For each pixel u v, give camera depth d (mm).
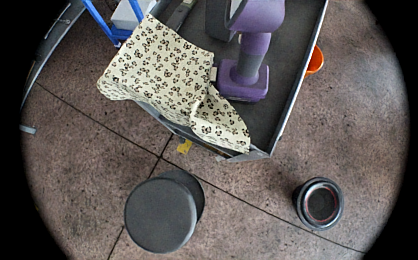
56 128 1243
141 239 685
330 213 957
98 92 1309
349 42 1452
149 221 703
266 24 179
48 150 1204
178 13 437
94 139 1230
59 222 1091
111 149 1217
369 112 1307
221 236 1107
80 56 1381
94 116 1267
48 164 1181
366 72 1388
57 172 1170
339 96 1331
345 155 1230
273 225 1125
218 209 1144
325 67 1384
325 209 989
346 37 1464
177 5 472
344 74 1376
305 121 1281
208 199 1157
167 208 716
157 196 724
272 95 416
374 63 1414
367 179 1192
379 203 1150
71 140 1225
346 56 1416
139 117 1270
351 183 1186
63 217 1102
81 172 1177
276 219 1133
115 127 1251
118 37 1193
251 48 240
